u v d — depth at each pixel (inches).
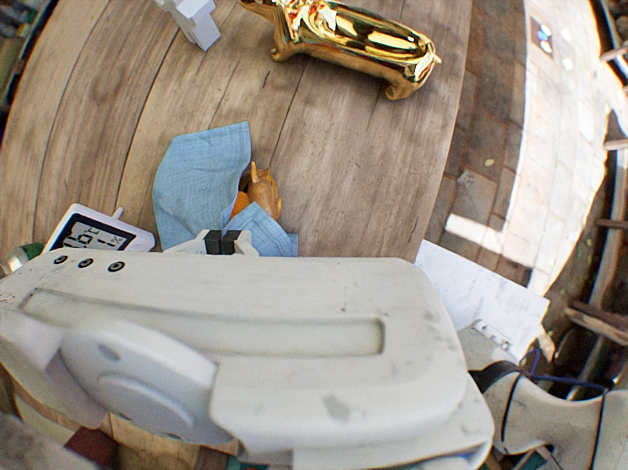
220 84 9.90
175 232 10.43
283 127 10.27
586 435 4.54
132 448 12.34
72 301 2.79
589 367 37.95
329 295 3.29
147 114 9.92
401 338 2.58
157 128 10.03
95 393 2.26
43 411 12.05
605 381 41.33
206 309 2.93
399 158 10.54
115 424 12.02
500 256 48.15
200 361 2.06
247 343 2.61
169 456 12.40
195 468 10.43
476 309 16.47
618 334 30.29
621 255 41.19
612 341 38.30
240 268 3.79
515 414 8.58
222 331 2.74
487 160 45.53
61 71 9.17
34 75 8.97
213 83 9.88
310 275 3.69
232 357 2.31
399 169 10.60
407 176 10.64
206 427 2.38
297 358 2.35
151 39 9.39
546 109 44.22
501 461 51.11
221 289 3.30
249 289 3.34
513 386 9.98
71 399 2.03
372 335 2.77
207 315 2.91
